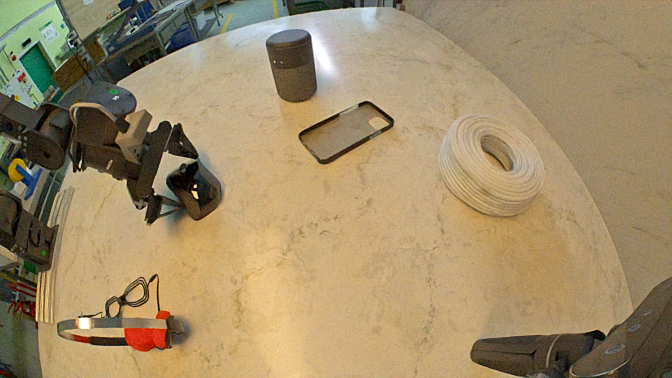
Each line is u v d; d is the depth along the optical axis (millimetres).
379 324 231
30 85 1555
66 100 1228
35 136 109
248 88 458
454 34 551
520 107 409
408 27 621
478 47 486
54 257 260
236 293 254
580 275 220
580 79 237
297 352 220
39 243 218
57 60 2223
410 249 272
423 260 264
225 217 305
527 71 367
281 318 239
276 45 311
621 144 187
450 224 284
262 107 418
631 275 173
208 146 377
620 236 211
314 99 419
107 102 163
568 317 194
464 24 490
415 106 400
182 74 548
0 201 117
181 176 299
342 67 477
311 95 415
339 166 337
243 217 304
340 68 475
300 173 335
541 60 314
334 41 558
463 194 281
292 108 409
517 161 268
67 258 272
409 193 310
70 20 670
